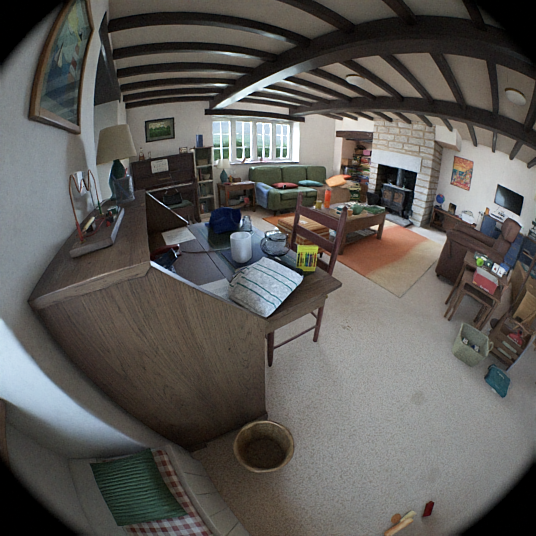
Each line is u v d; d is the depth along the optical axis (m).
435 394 0.850
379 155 3.853
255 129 3.851
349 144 4.748
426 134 2.724
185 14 0.507
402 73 1.069
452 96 1.122
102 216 0.452
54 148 0.288
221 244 0.914
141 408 0.396
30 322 0.169
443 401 0.785
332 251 1.017
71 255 0.274
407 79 1.153
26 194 0.188
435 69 0.800
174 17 0.493
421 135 2.830
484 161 2.267
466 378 0.859
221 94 2.413
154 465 0.295
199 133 3.111
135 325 0.308
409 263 2.282
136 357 0.333
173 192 2.874
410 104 1.769
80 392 0.240
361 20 0.557
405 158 3.347
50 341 0.214
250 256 0.764
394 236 3.054
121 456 0.328
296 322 1.523
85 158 0.576
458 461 0.380
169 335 0.358
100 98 1.096
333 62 1.084
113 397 0.333
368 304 1.674
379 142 3.721
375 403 0.909
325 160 4.900
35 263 0.222
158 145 2.830
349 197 4.484
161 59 1.085
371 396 0.954
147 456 0.308
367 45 0.703
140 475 0.237
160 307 0.324
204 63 1.376
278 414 0.912
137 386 0.362
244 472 0.618
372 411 0.868
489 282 1.004
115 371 0.314
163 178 2.826
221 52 1.106
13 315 0.126
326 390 1.028
